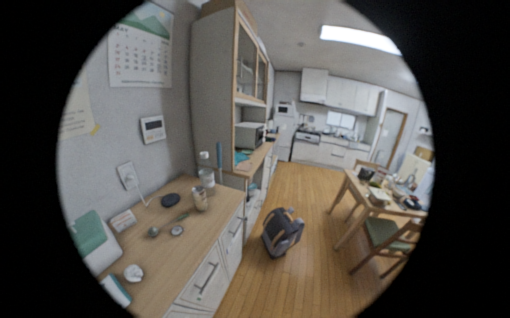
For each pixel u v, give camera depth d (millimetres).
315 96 2245
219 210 468
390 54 731
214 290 423
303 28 930
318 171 2611
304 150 2804
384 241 546
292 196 1818
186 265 255
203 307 330
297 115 2981
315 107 2711
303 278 748
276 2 617
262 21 921
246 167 778
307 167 2791
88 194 245
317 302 546
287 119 2581
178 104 582
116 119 314
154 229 313
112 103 283
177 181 633
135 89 348
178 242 317
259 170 1099
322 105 2593
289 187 2041
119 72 264
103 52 186
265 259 948
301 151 2844
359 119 2328
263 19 884
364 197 727
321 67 1958
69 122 166
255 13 795
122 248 243
